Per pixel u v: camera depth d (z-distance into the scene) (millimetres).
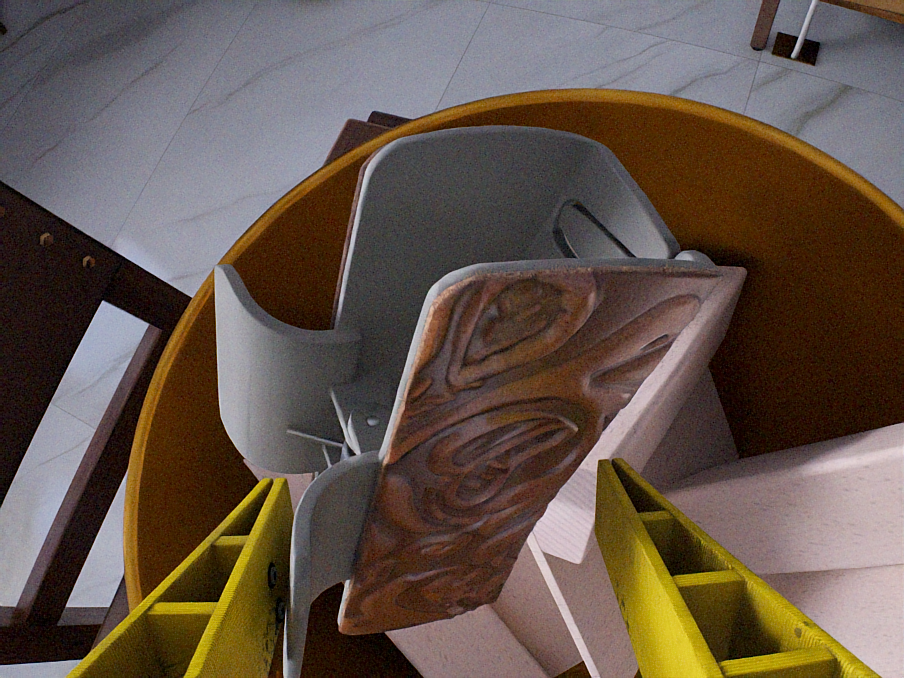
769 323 272
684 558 82
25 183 1518
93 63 1601
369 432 102
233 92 1458
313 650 262
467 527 108
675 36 1276
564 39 1324
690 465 259
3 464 434
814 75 1191
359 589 116
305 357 103
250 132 1410
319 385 108
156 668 71
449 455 88
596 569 198
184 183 1404
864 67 1176
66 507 522
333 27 1459
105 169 1470
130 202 1421
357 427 102
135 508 216
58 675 1121
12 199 389
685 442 259
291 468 125
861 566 173
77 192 1467
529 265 69
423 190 89
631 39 1293
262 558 84
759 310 274
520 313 71
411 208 91
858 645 178
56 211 1464
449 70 1355
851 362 242
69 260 439
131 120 1502
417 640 231
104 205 1435
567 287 70
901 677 165
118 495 1208
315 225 258
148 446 225
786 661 58
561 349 78
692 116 222
